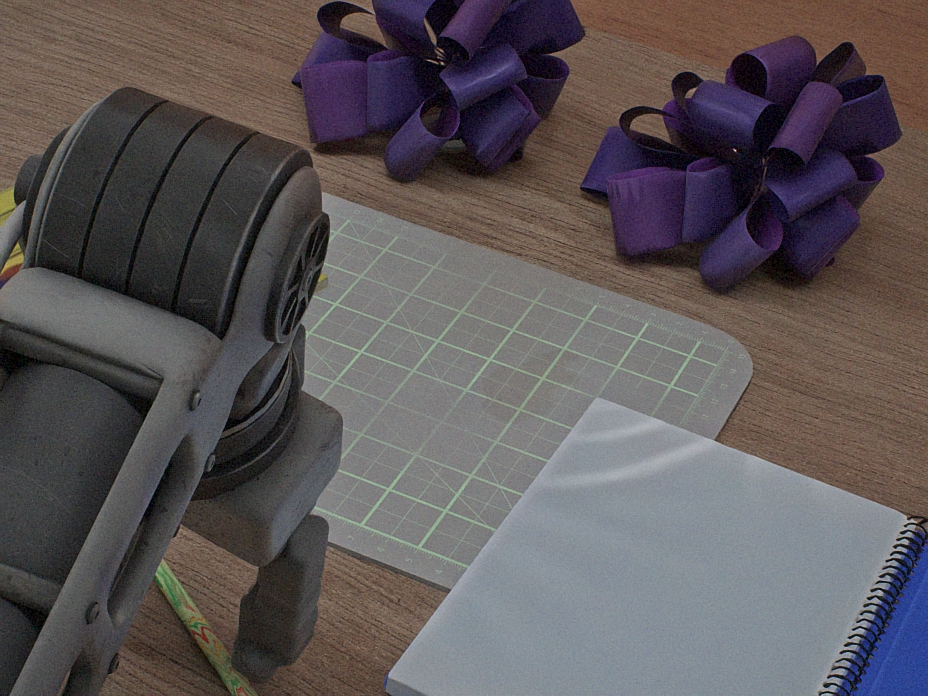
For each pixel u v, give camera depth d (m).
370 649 0.819
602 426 0.922
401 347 0.964
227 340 0.571
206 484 0.650
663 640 0.824
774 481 0.906
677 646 0.823
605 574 0.850
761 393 0.970
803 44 1.018
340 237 1.026
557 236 1.051
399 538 0.865
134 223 0.568
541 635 0.819
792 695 0.809
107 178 0.571
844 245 1.072
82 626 0.530
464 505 0.885
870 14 1.145
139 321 0.564
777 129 1.011
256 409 0.645
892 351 1.006
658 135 1.136
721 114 0.994
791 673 0.818
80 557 0.530
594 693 0.798
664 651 0.820
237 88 1.128
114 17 1.172
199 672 0.800
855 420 0.962
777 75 1.002
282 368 0.653
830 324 1.018
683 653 0.820
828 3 1.151
